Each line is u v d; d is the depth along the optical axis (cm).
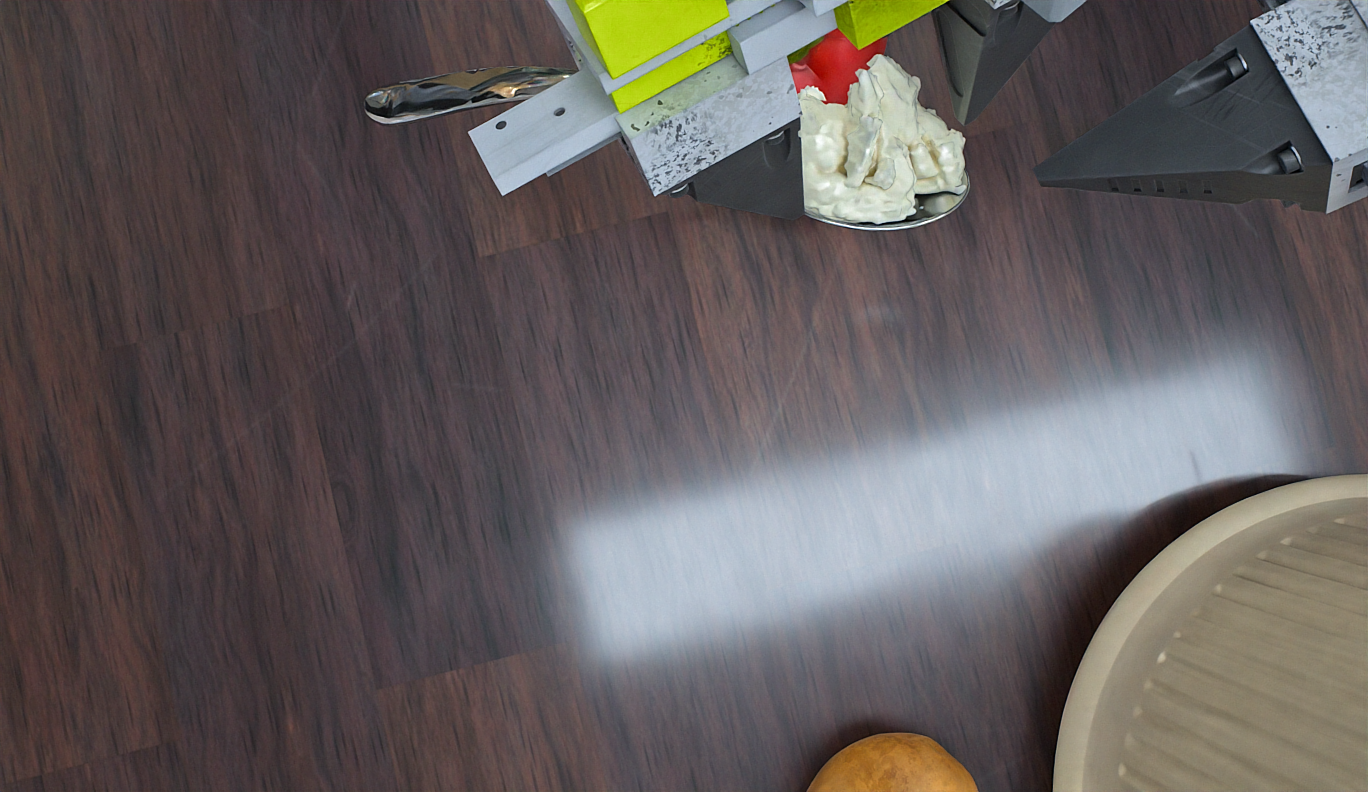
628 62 26.6
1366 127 28.5
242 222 58.1
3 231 58.1
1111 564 56.6
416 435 57.2
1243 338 57.6
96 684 56.2
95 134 58.5
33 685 56.2
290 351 57.6
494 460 57.1
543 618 56.5
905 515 56.9
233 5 59.1
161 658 56.3
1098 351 57.5
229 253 58.0
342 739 56.0
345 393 57.4
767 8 28.2
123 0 59.1
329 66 58.8
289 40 58.9
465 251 58.0
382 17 59.0
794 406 57.3
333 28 59.0
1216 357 57.5
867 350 57.6
